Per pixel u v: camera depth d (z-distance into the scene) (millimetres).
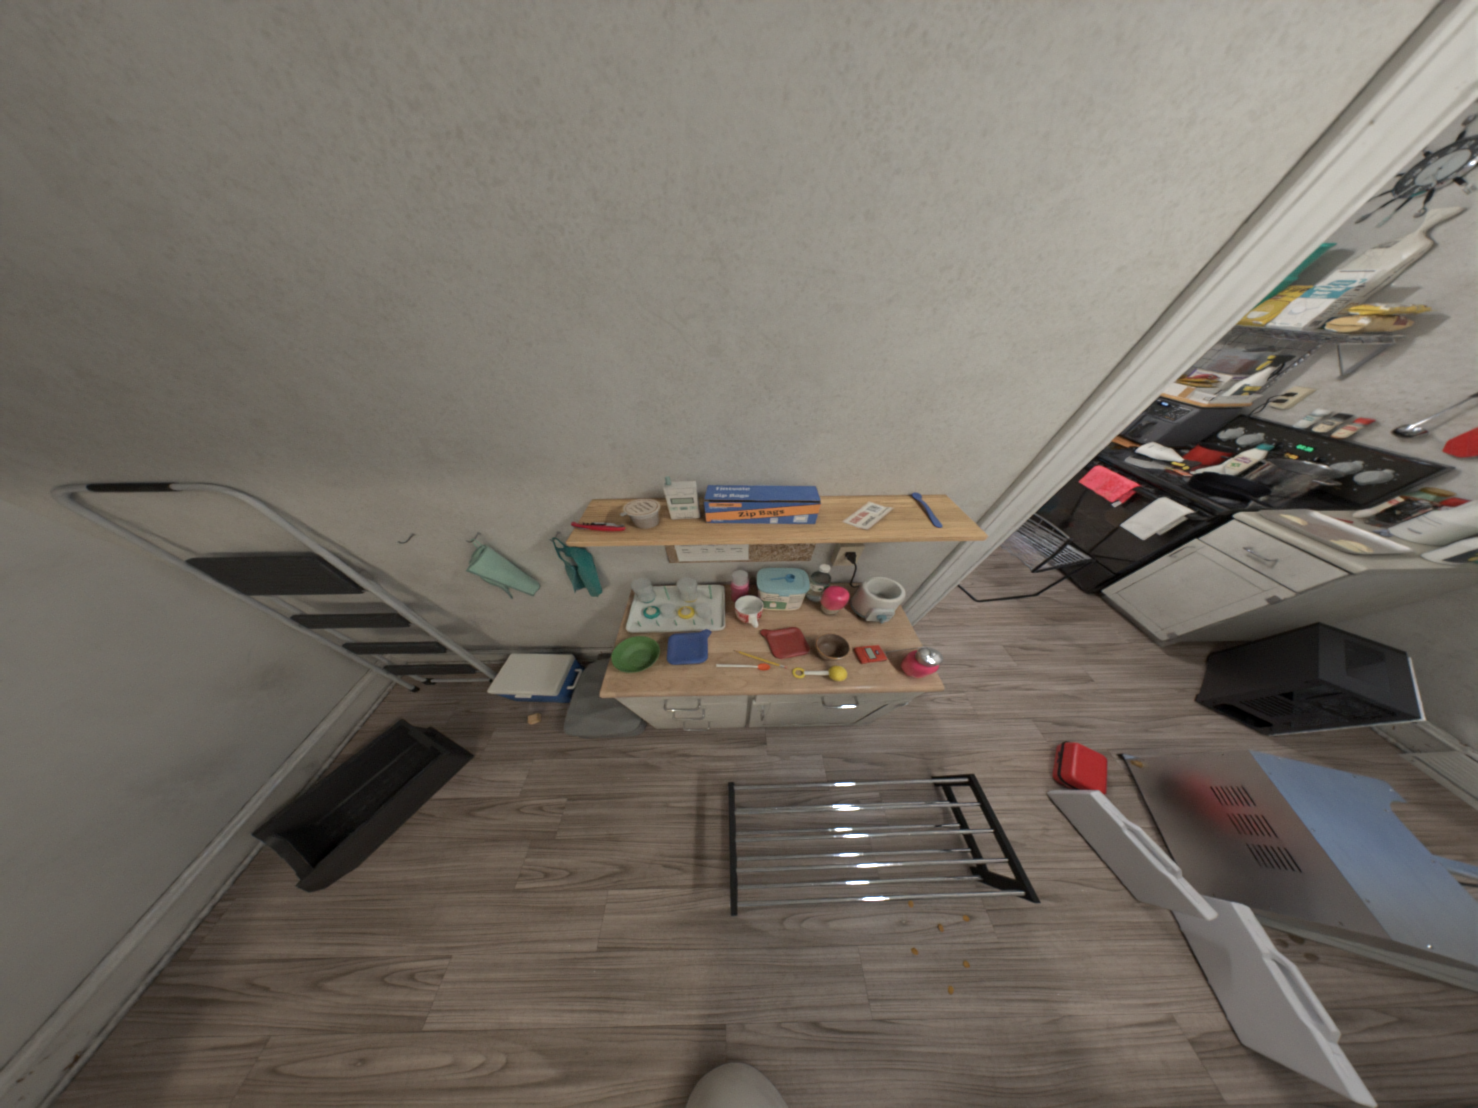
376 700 1613
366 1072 862
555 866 1164
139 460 720
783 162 392
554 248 451
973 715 1557
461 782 1362
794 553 1028
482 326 524
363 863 1173
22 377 576
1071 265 474
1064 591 2168
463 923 1062
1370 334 1383
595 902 1096
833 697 985
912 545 1020
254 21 316
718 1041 894
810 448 722
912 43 330
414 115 361
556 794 1327
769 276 479
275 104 354
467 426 666
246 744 1199
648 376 592
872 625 1039
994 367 588
